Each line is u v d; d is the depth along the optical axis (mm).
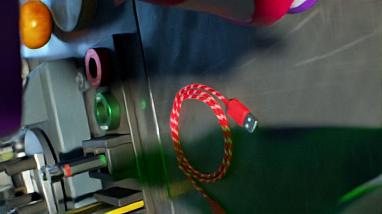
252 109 317
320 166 278
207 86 353
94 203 522
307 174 289
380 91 224
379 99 226
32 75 587
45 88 566
